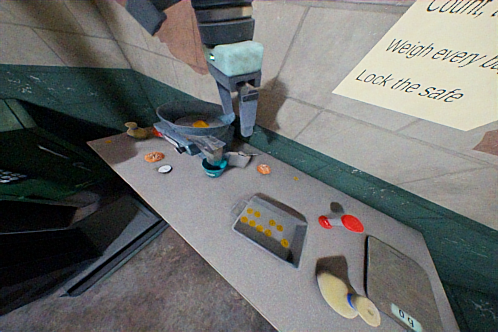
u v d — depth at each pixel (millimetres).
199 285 758
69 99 738
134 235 700
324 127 379
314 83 316
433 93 225
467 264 427
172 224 323
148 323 630
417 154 298
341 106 318
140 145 516
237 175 487
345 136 363
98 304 645
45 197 703
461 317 467
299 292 270
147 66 703
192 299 712
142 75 811
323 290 254
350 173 439
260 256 305
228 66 120
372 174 396
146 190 378
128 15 515
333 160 442
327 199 477
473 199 298
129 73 842
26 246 453
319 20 242
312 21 247
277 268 294
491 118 210
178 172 449
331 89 305
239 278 269
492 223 309
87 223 703
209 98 590
